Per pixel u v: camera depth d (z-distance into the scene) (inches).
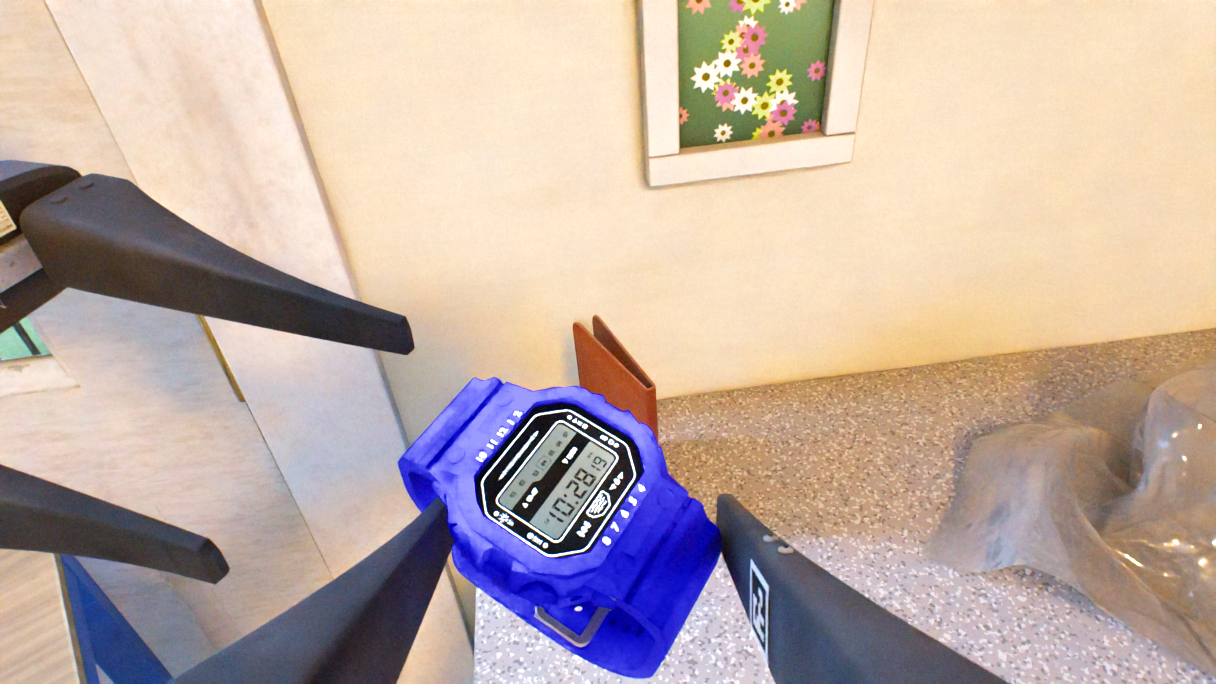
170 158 19.04
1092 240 24.32
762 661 18.66
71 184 9.37
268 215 20.21
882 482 22.72
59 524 5.94
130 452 25.63
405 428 26.23
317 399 24.15
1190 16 20.24
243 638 3.74
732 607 19.87
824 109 20.24
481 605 20.53
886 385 26.01
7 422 24.36
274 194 19.87
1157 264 25.18
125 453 25.63
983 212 23.26
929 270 24.39
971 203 23.03
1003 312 25.77
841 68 19.34
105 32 17.19
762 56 19.34
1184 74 21.21
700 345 25.31
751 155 20.55
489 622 20.11
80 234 8.71
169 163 19.11
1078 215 23.69
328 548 28.52
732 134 20.55
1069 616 18.97
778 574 4.67
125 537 5.84
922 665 3.43
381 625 4.27
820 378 26.58
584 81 19.60
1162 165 22.91
